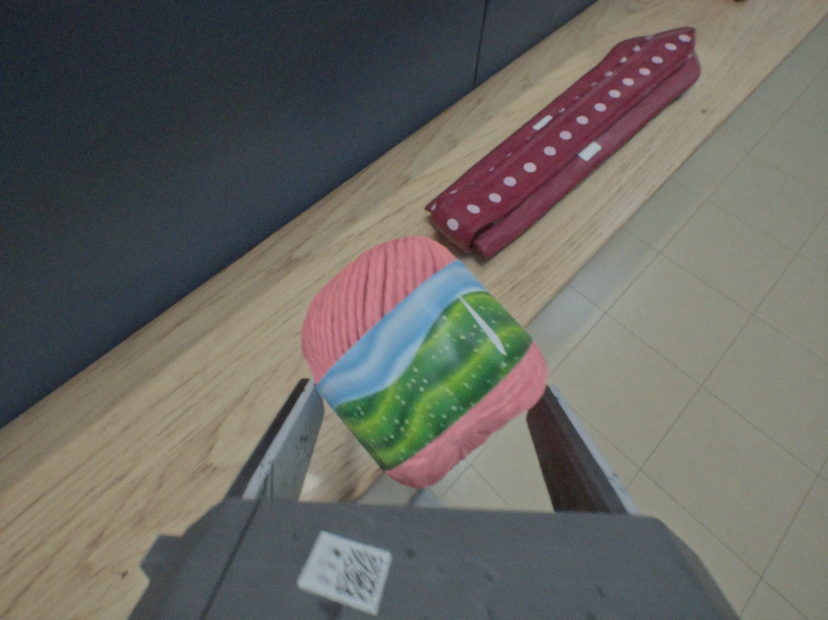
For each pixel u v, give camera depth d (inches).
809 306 37.62
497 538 2.43
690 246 41.19
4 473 8.15
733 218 42.54
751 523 29.94
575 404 34.46
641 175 11.01
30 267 6.71
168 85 6.29
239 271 10.14
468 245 9.14
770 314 37.43
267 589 2.15
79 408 8.70
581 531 2.47
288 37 7.18
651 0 14.82
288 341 9.21
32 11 4.67
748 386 34.52
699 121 11.86
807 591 27.96
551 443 4.25
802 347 35.87
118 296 8.47
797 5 14.28
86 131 5.92
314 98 8.57
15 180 5.70
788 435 32.60
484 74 12.91
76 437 8.42
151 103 6.30
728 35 13.67
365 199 11.04
